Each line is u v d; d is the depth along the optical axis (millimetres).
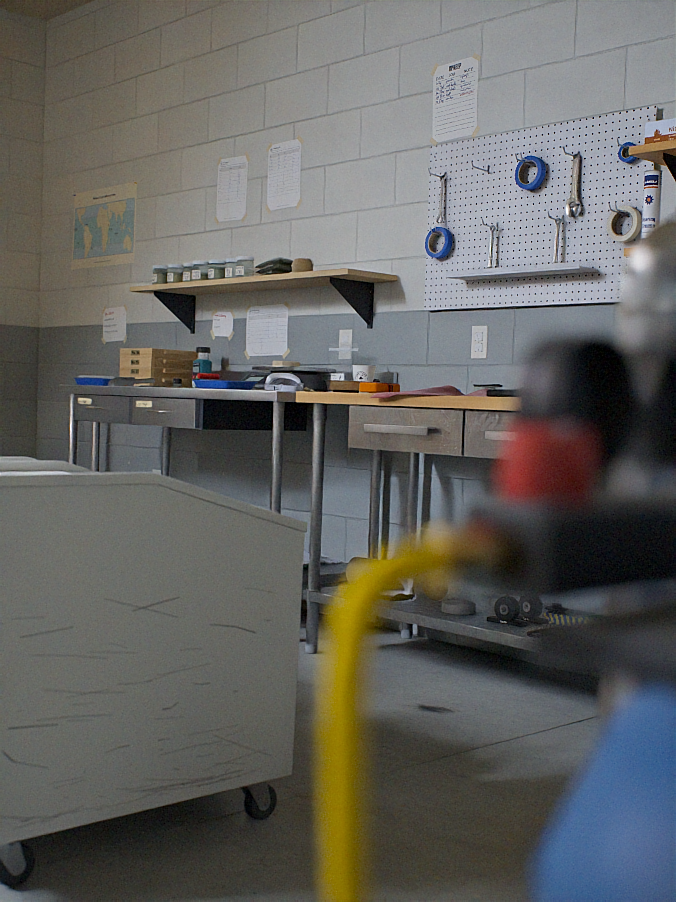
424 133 4378
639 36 3700
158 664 2174
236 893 2061
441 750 2961
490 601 3831
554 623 380
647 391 483
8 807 1987
